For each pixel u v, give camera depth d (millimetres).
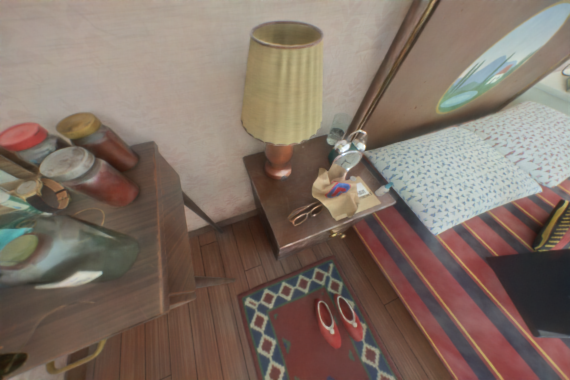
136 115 377
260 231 1096
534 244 513
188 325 844
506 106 1006
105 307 247
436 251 547
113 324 237
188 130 453
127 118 375
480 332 470
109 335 232
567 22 556
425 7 343
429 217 529
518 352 424
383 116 630
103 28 258
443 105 722
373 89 490
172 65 326
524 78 784
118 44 278
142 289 259
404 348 807
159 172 396
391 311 881
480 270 519
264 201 500
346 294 915
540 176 629
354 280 954
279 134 321
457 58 512
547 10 479
